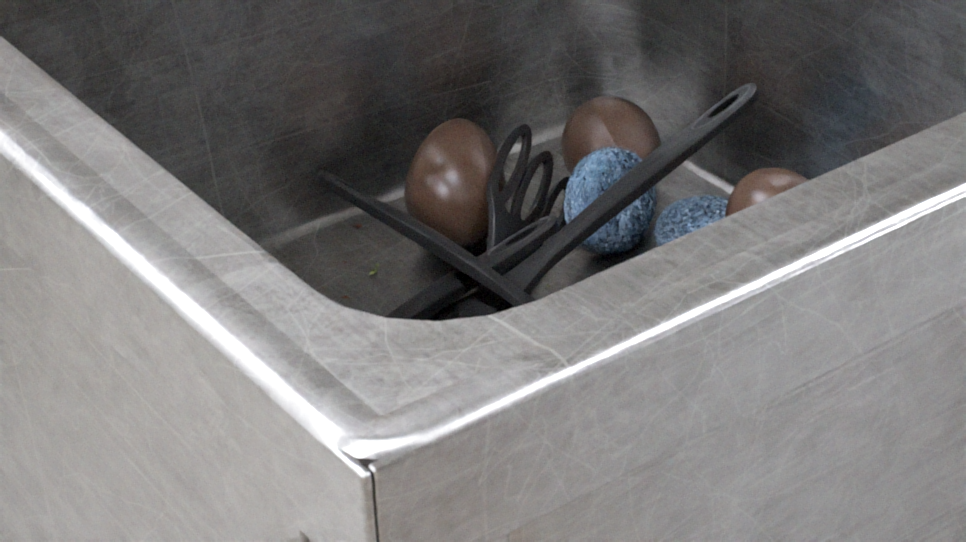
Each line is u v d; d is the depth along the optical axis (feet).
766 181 3.538
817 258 1.993
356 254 3.750
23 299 2.436
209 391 1.956
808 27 3.595
